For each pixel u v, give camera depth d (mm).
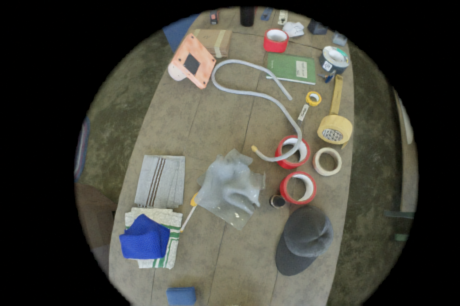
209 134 561
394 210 1311
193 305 472
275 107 580
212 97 584
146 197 517
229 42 586
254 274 492
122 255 493
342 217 522
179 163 537
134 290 474
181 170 535
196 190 531
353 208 1314
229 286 485
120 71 1526
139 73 1511
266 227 515
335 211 525
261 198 529
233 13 670
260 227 515
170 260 467
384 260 1239
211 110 576
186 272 490
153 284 480
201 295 478
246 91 575
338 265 1239
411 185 1178
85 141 1381
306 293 482
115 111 1439
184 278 486
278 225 516
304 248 440
